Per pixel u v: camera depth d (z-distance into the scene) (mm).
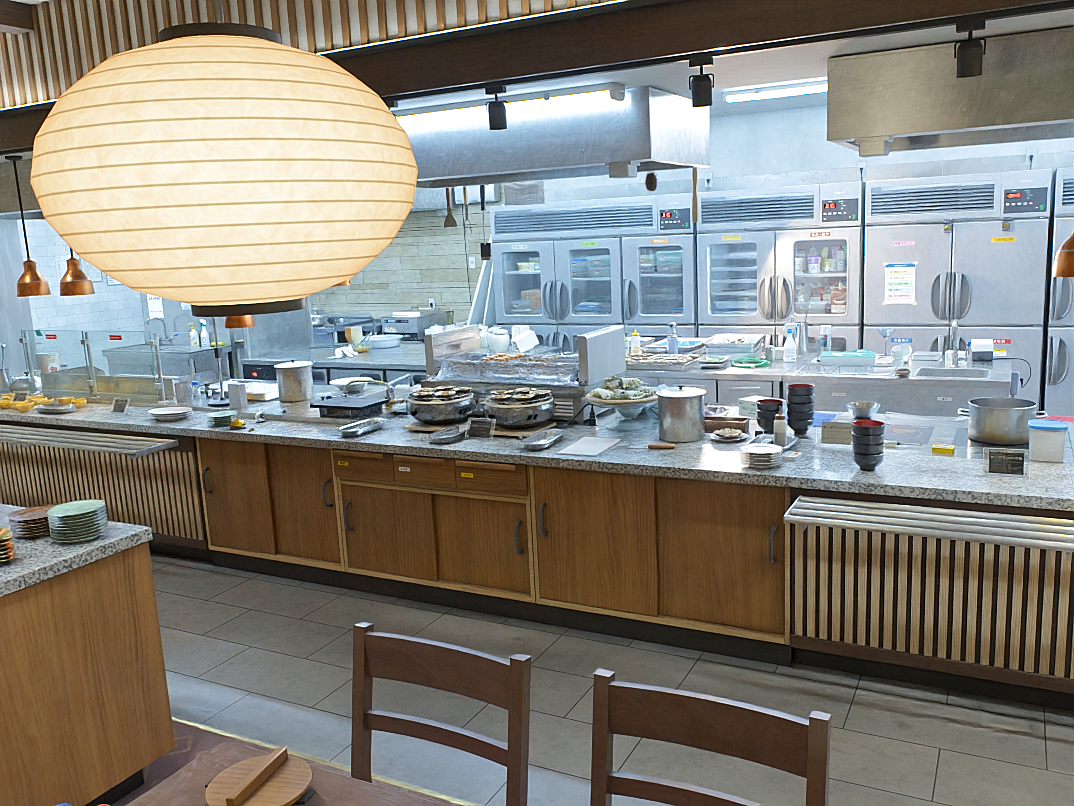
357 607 4262
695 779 2811
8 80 4568
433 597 4244
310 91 876
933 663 3199
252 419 4872
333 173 874
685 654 3633
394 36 3502
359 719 2043
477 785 2836
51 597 2545
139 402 5484
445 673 1956
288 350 7807
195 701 3451
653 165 4729
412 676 2001
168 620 4220
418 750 3046
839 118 3373
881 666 3363
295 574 4640
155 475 4973
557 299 7969
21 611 2469
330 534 4482
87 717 2662
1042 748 2883
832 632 3354
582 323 8045
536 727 3151
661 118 3960
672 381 5666
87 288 5190
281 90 857
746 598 3523
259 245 872
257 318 7547
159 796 1644
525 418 4090
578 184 8660
